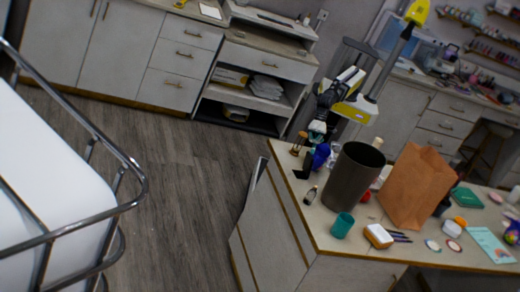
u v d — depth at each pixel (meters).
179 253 3.215
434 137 5.156
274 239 2.860
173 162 3.930
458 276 3.584
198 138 4.325
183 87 4.255
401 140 5.071
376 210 2.883
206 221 3.552
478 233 3.126
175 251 3.215
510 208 3.620
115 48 3.936
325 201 2.711
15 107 1.712
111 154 3.712
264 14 4.473
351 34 4.928
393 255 2.605
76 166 1.610
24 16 4.105
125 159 1.682
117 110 4.180
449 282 3.642
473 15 4.976
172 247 3.232
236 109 4.694
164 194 3.600
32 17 3.648
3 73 3.953
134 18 3.847
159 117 4.344
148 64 4.073
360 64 3.406
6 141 1.562
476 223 3.232
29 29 3.689
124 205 1.501
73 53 3.874
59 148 1.645
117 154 1.703
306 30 4.575
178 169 3.887
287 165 2.891
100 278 1.840
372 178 2.619
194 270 3.152
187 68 4.173
